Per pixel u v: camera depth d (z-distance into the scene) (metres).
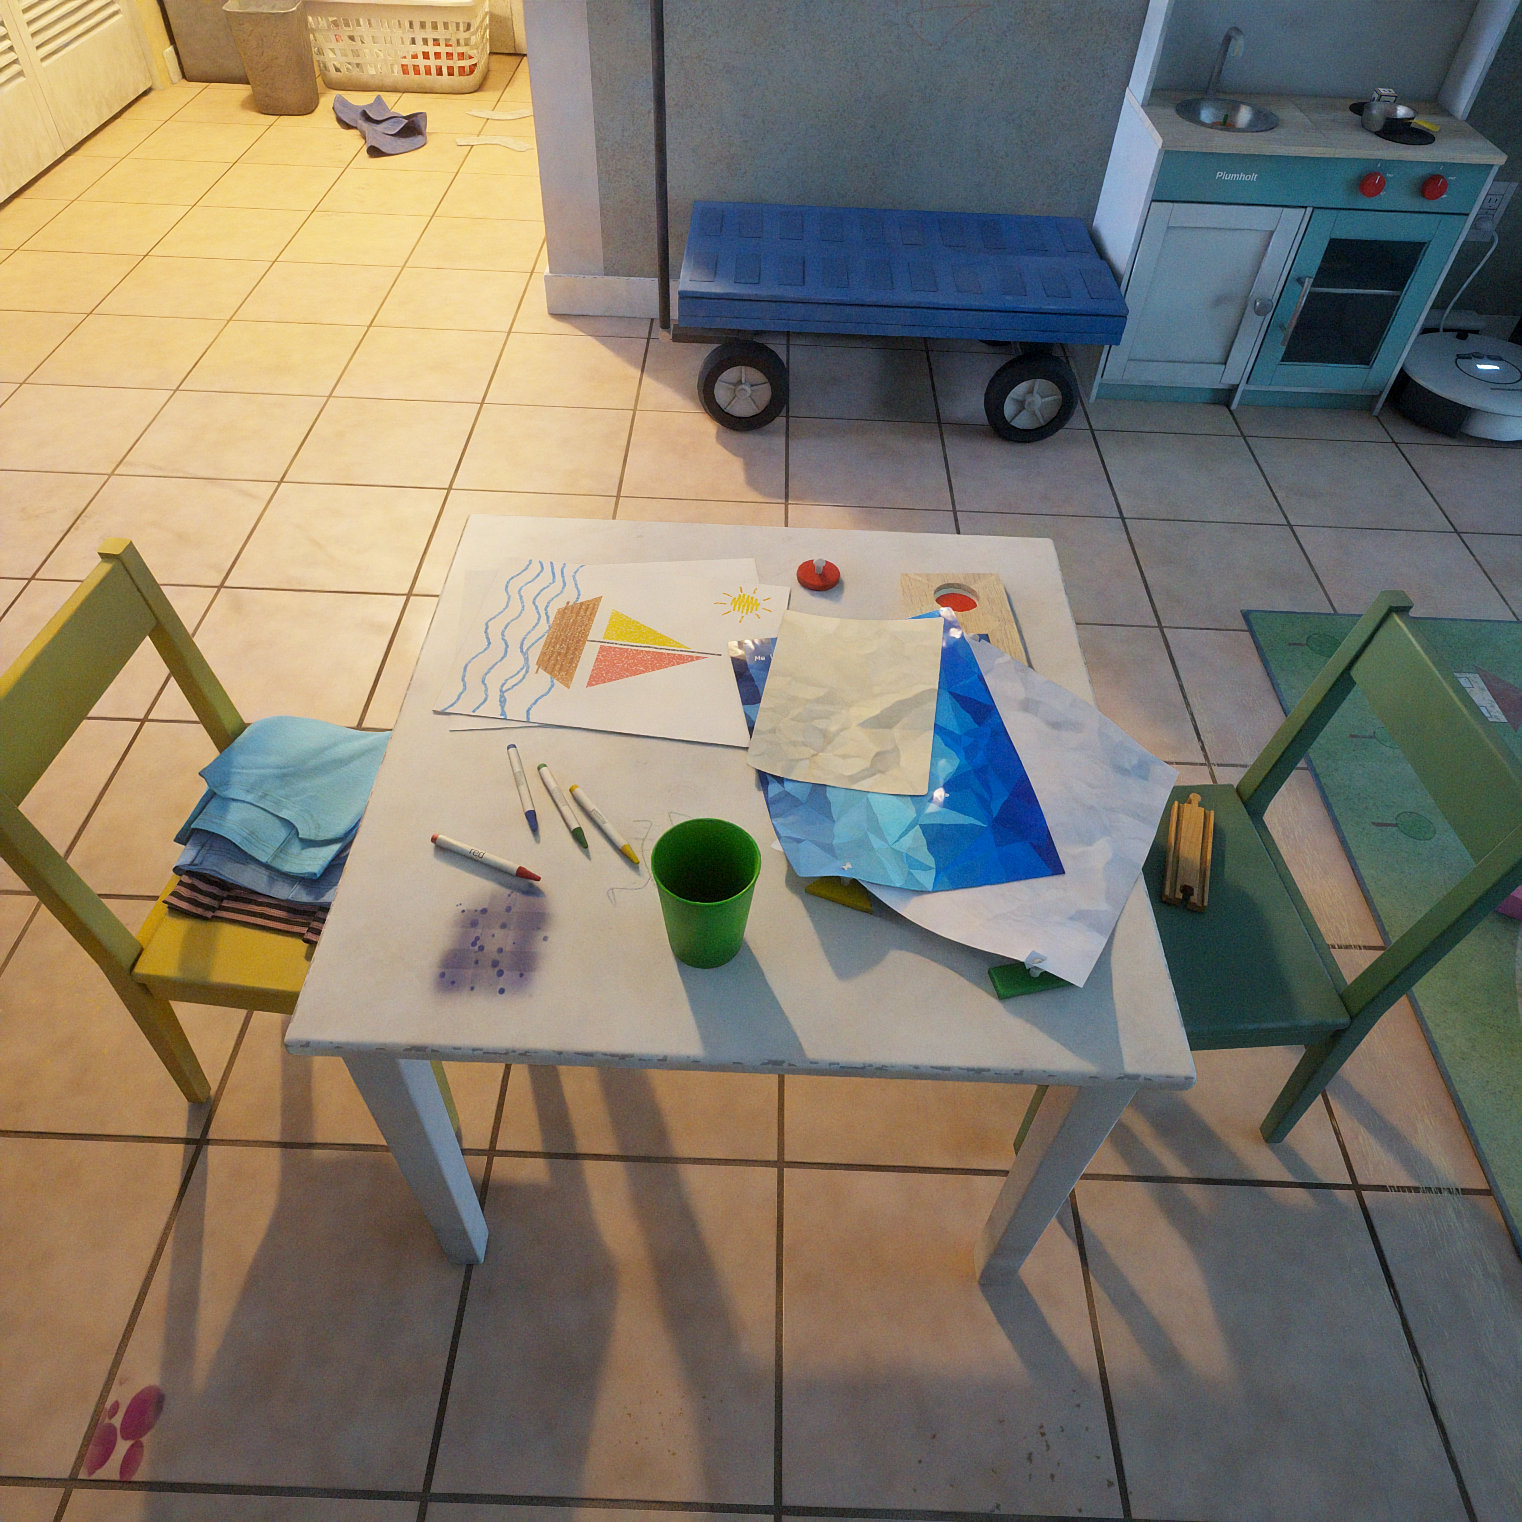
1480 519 2.031
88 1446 0.969
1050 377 2.044
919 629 0.998
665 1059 0.717
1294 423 2.247
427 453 2.066
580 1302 1.061
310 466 2.024
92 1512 0.935
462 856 0.822
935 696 0.937
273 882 1.036
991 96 2.140
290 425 2.117
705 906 0.690
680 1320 1.053
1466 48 2.016
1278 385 2.233
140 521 1.892
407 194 2.912
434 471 2.026
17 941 1.317
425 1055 0.719
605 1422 0.993
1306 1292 1.089
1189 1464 0.986
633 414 2.190
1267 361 2.197
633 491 2.003
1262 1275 1.099
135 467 2.003
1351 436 2.219
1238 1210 1.143
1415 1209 1.150
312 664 1.661
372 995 0.740
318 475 2.005
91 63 3.083
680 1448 0.981
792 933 0.785
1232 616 1.812
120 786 1.485
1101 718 0.947
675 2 2.041
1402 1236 1.130
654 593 1.039
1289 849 1.477
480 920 0.784
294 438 2.087
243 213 2.793
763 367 2.044
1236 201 1.981
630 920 0.788
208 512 1.916
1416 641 0.944
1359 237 2.023
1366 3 1.994
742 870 0.750
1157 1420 1.009
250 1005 1.009
